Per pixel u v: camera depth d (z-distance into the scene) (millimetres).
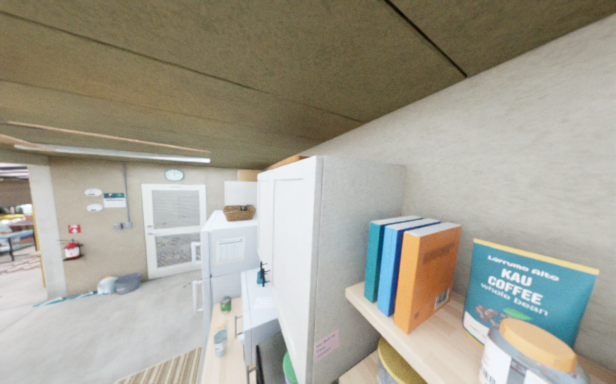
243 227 1133
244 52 279
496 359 172
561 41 237
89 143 1050
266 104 463
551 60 244
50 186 1780
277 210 617
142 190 2153
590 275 169
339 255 364
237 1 200
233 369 697
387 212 434
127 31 244
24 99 470
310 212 327
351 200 362
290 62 299
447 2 195
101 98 455
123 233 2111
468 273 334
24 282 2175
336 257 360
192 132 751
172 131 744
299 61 296
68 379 1144
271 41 255
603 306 211
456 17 212
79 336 1456
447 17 212
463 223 340
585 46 220
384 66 303
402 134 463
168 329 1546
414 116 431
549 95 246
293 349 440
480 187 316
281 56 285
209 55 287
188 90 401
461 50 263
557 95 240
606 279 209
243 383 649
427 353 222
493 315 220
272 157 1442
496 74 296
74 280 1950
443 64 294
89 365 1233
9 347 1347
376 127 548
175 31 242
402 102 432
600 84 212
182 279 2329
